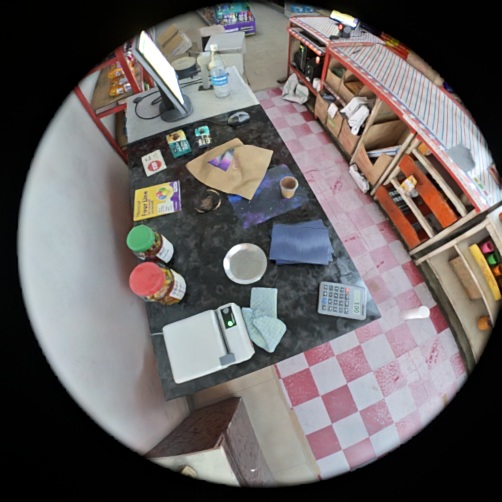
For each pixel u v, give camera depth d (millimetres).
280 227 735
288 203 808
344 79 1695
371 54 1571
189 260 733
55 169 790
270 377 1383
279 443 1218
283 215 790
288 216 788
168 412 1008
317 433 1233
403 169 1387
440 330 1440
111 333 854
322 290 667
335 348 1439
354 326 633
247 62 2902
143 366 983
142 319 1151
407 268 1638
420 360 1371
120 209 1330
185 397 1258
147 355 1058
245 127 981
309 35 1846
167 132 986
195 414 1154
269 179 854
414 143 1272
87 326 731
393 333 1456
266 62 2885
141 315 1156
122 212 1346
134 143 976
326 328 635
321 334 629
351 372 1373
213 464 592
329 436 1221
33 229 602
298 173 864
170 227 786
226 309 535
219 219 792
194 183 862
